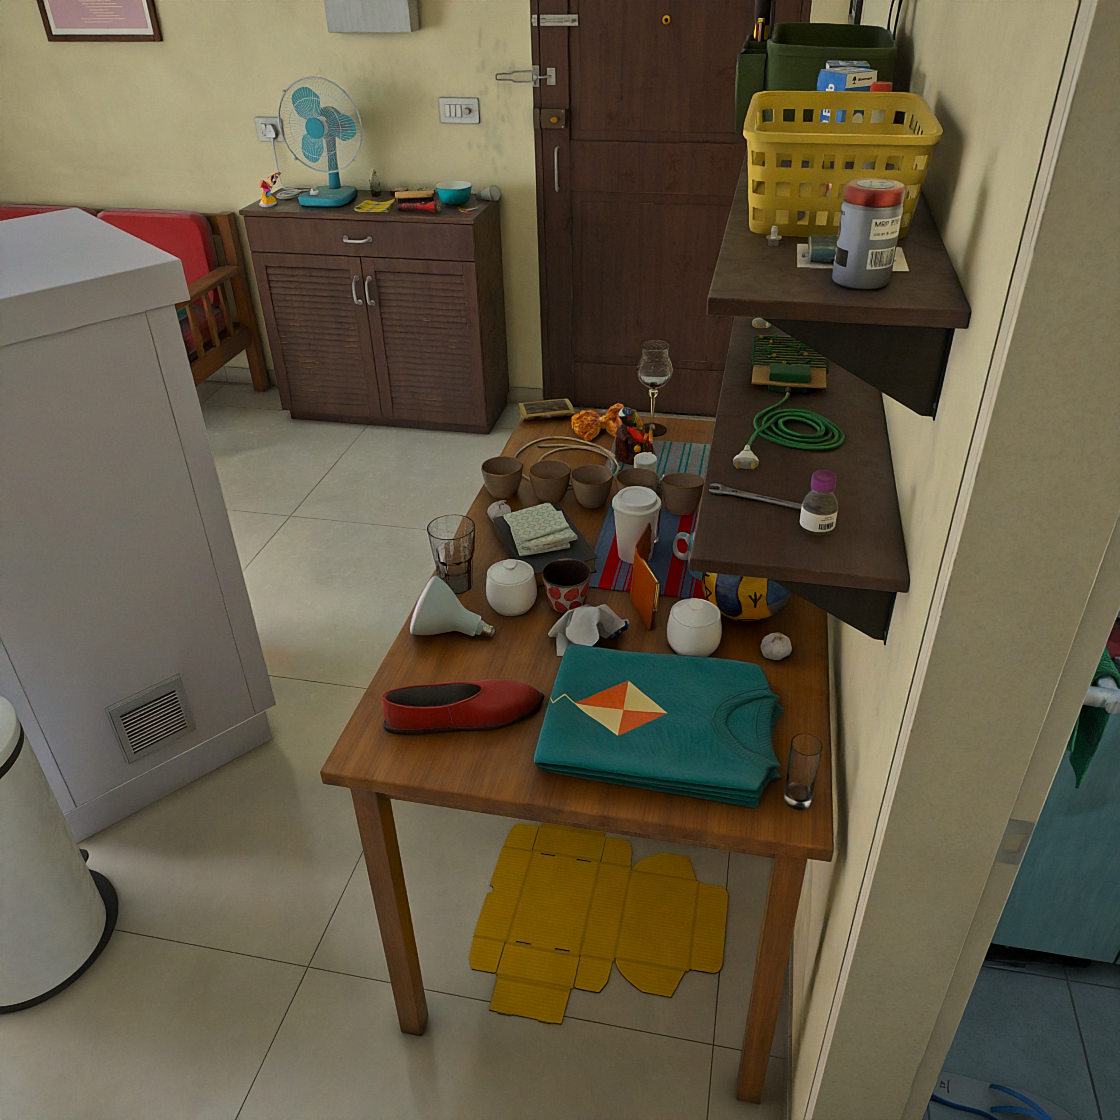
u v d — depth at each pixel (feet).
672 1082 5.810
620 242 12.407
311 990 6.354
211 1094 5.800
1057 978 6.332
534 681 5.187
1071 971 6.367
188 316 12.546
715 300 2.969
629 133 11.668
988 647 2.879
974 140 3.057
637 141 11.700
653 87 11.312
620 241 12.400
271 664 9.159
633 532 5.929
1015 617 2.802
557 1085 5.807
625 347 13.194
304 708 8.637
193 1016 6.217
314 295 12.409
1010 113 2.602
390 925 5.444
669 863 7.140
